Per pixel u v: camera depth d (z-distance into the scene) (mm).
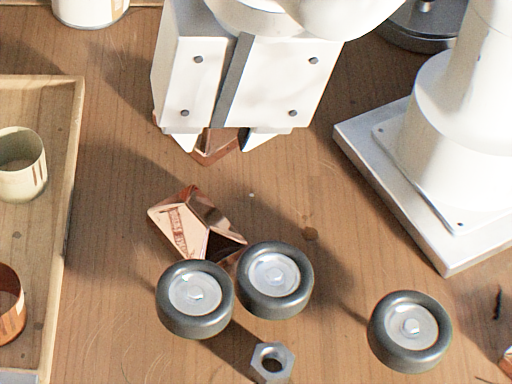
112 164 764
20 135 748
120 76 842
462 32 603
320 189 717
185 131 578
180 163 755
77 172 762
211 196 726
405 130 685
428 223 656
